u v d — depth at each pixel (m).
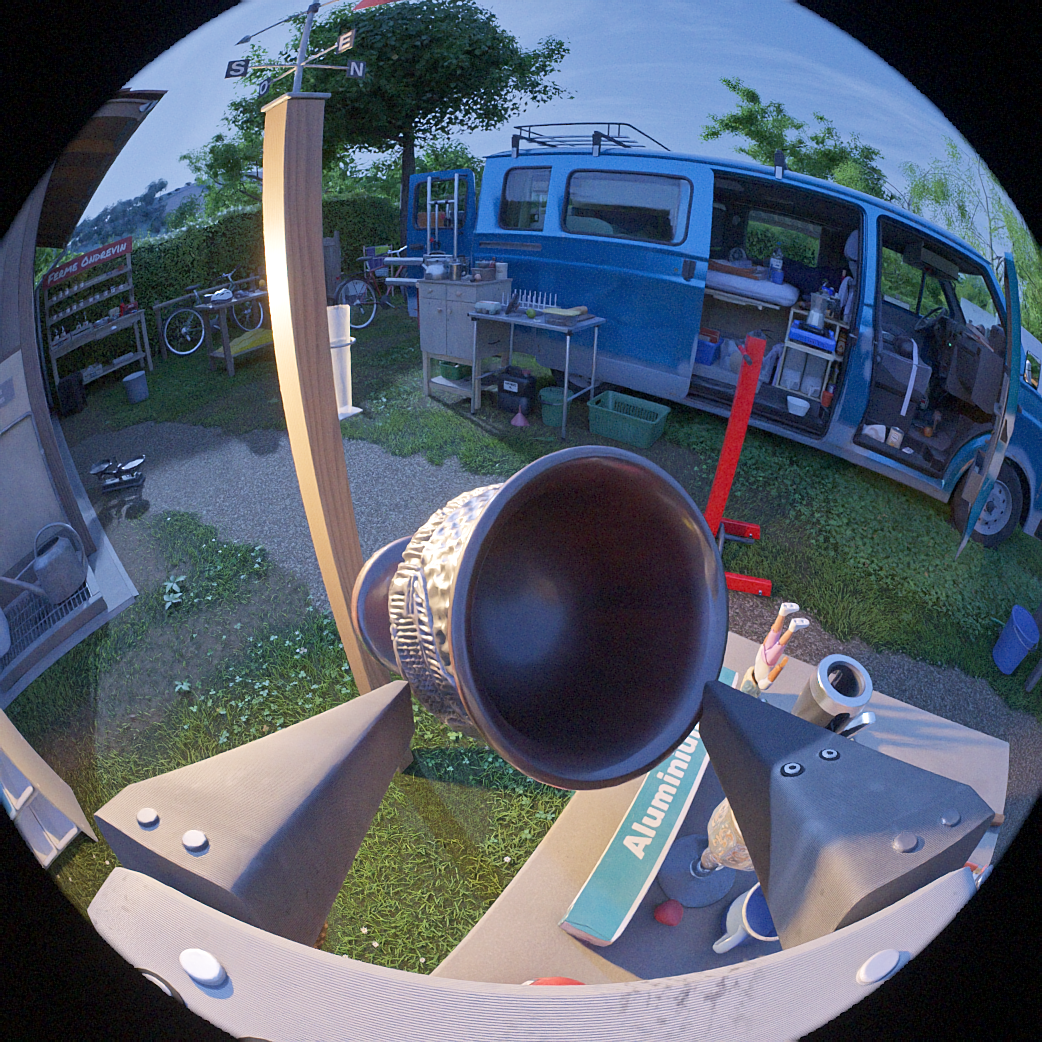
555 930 0.290
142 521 2.131
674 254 2.528
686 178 2.281
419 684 0.121
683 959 0.256
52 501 1.556
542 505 0.153
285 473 2.574
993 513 2.026
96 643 1.416
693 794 0.353
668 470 2.743
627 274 2.741
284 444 2.883
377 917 0.858
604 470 0.111
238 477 2.525
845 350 2.324
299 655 1.516
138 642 1.472
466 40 4.251
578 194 3.488
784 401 2.794
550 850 0.354
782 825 0.060
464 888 0.953
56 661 1.276
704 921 0.285
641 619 0.146
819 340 2.116
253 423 3.176
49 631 1.302
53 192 1.239
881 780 0.055
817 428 2.667
